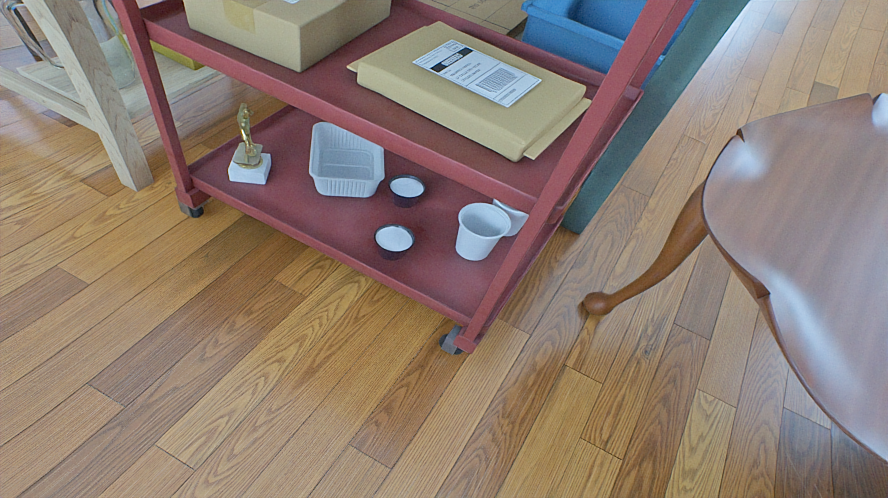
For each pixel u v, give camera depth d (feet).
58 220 3.497
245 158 3.267
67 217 3.524
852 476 3.242
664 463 3.081
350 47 2.669
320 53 2.512
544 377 3.320
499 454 2.960
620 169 3.583
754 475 3.127
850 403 1.660
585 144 1.692
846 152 2.640
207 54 2.366
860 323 1.900
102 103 3.107
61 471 2.580
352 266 3.135
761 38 7.228
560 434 3.094
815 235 2.185
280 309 3.331
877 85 6.699
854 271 2.076
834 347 1.803
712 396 3.428
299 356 3.147
